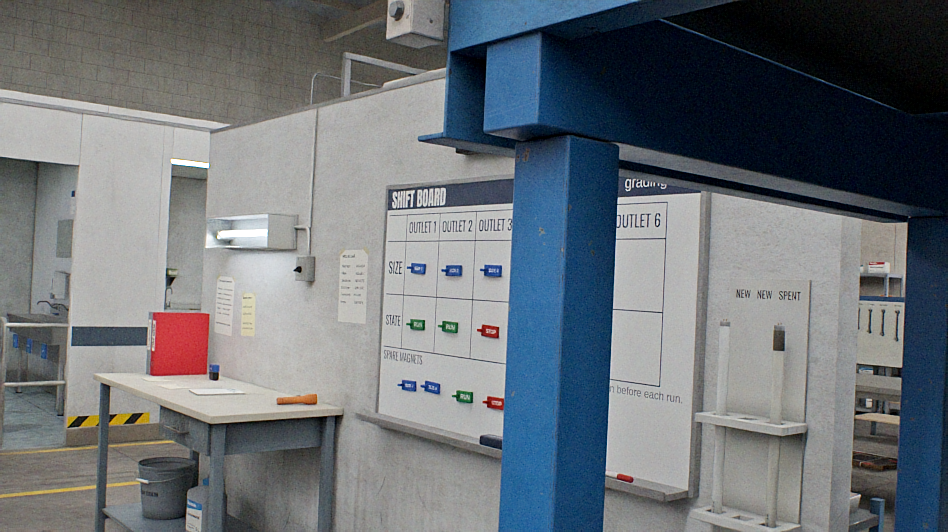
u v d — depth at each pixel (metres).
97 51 11.036
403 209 3.316
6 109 6.602
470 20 0.798
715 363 2.272
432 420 3.121
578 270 0.770
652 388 2.392
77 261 6.967
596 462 0.789
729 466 2.210
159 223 7.401
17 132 6.657
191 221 11.885
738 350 2.208
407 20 0.793
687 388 2.305
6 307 10.385
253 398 3.740
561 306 0.758
